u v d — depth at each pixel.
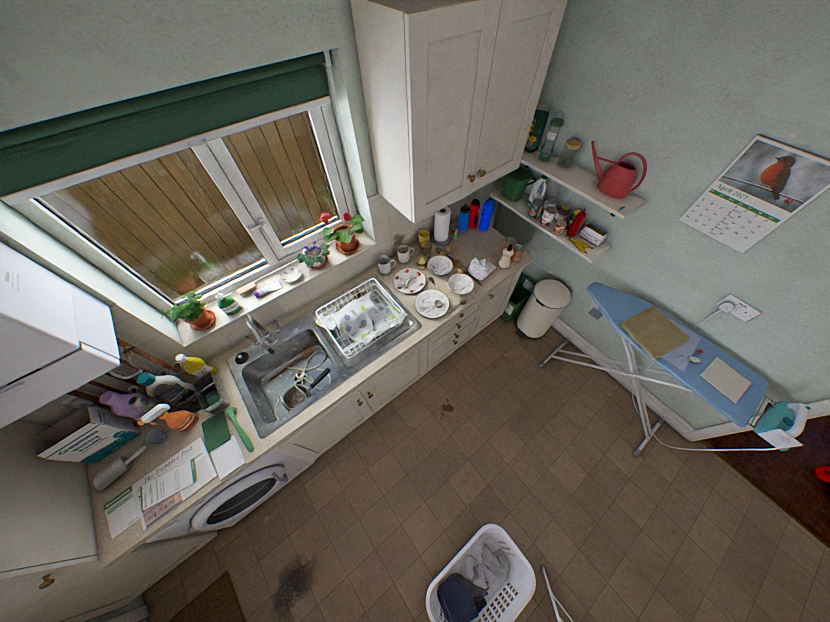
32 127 0.710
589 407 2.230
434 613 1.449
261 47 0.842
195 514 1.380
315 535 1.795
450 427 2.152
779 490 1.914
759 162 1.125
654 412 2.206
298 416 1.333
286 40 0.866
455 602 1.581
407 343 1.542
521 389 2.311
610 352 2.268
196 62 0.778
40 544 0.921
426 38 0.825
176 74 0.769
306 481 1.958
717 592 1.637
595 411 2.213
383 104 1.047
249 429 1.301
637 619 1.580
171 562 1.529
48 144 0.767
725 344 1.577
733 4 0.982
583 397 2.273
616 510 1.862
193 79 0.796
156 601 1.622
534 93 1.279
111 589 1.291
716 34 1.046
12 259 0.757
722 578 1.671
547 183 1.927
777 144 1.065
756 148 1.112
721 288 1.456
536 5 0.982
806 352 1.318
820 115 0.961
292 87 1.035
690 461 2.017
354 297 1.712
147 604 1.615
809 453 2.038
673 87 1.211
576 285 2.187
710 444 2.078
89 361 0.832
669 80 1.210
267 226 1.356
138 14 0.666
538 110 1.589
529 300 2.315
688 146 1.273
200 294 1.300
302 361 1.666
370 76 1.019
